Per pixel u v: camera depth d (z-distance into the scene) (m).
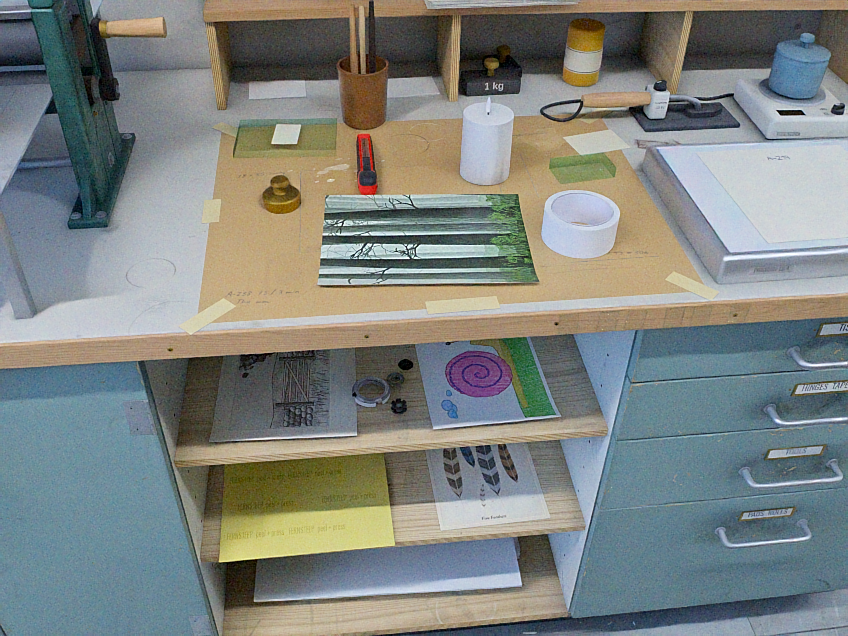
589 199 1.161
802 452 1.315
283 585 1.570
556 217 1.113
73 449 1.129
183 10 1.506
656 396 1.192
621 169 1.305
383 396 1.300
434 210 1.202
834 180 1.211
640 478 1.310
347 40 1.577
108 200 1.189
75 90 1.078
